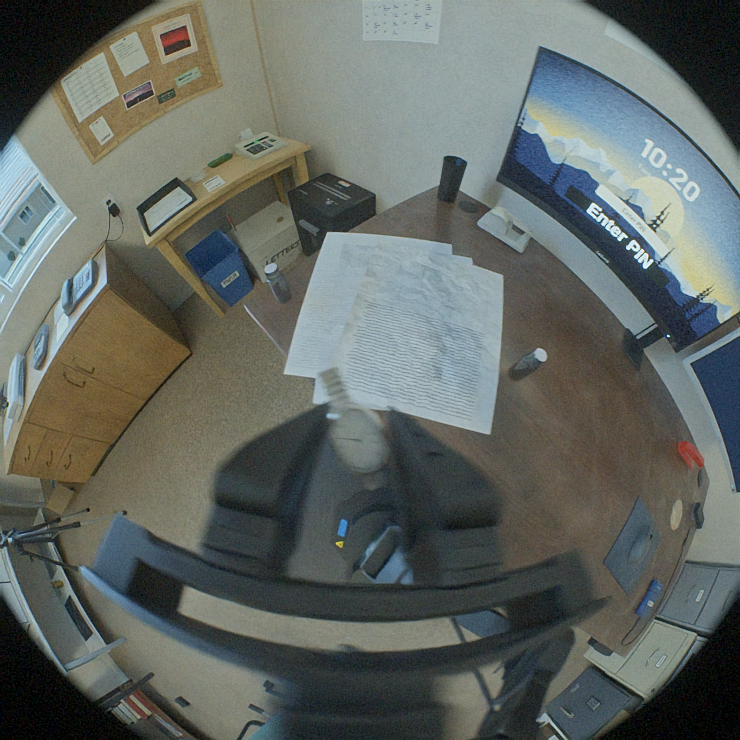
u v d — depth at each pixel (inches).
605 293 21.48
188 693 18.47
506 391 18.27
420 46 12.17
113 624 23.23
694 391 14.52
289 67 22.23
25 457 16.57
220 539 1.99
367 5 7.96
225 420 45.77
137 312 30.86
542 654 3.89
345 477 20.84
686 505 12.58
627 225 9.70
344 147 34.75
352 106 25.73
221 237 47.85
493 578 1.98
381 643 31.13
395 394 18.21
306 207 39.51
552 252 24.43
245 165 32.37
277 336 19.85
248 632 30.76
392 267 21.93
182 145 27.13
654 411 17.12
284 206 51.72
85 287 21.73
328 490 20.47
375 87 20.72
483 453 16.81
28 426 16.89
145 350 36.79
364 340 19.56
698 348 12.41
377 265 21.89
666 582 9.35
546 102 7.53
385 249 22.60
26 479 24.86
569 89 5.55
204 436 44.62
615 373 18.66
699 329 7.97
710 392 8.31
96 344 26.46
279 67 22.77
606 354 19.33
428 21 8.42
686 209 4.88
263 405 46.81
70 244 21.22
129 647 21.03
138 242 34.99
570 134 8.30
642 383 18.24
